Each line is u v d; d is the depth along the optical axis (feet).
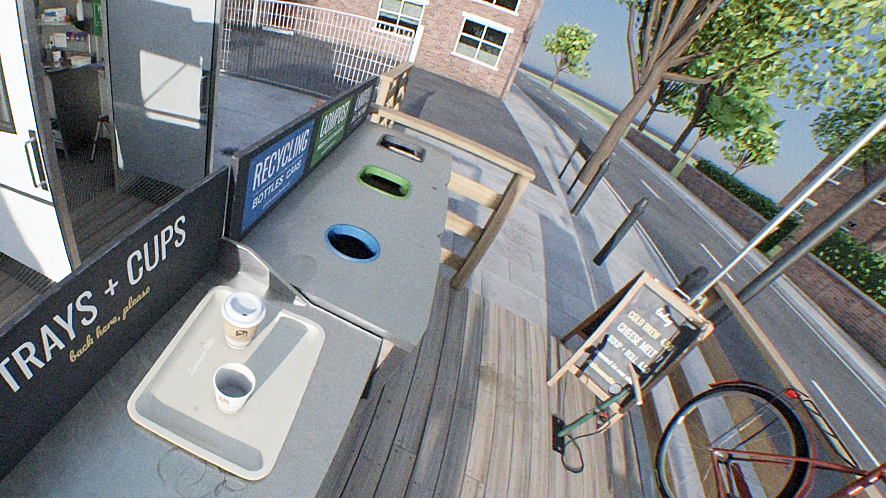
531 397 5.879
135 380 2.470
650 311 4.347
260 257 3.113
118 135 8.492
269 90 18.510
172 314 2.917
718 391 2.757
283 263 3.354
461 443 5.237
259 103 16.499
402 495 4.650
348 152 5.405
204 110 6.964
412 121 6.368
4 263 6.898
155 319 2.794
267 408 2.381
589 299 8.315
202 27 5.800
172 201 2.307
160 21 6.046
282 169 3.643
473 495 4.577
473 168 14.106
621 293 5.044
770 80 5.684
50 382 1.941
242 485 2.012
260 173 3.176
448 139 6.146
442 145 15.646
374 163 5.225
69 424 2.184
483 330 7.124
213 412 2.336
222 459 2.056
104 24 6.570
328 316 3.021
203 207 2.662
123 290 2.227
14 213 5.408
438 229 4.070
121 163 9.065
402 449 5.190
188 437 2.186
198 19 5.722
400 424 5.510
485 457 5.031
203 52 6.137
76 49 10.032
